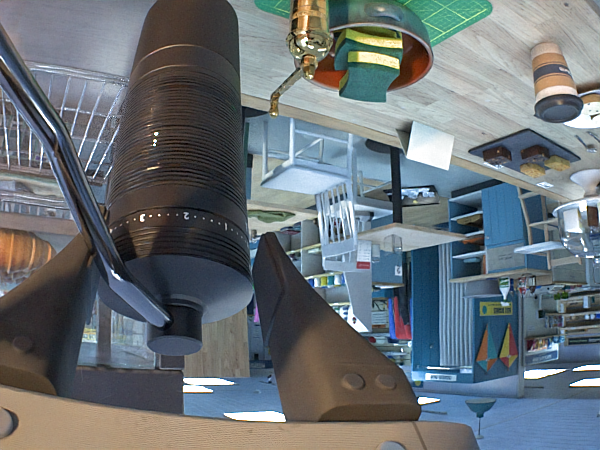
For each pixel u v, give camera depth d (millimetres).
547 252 3835
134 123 171
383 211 3739
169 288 146
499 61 764
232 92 197
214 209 154
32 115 87
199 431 70
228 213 158
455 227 4692
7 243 383
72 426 62
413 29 581
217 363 3417
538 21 628
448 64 793
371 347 108
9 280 535
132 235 142
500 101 915
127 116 179
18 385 72
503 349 5317
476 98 912
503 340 5380
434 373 5509
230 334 3547
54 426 60
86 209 105
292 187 3144
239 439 71
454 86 871
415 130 1046
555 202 5031
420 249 6238
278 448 71
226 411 5205
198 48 195
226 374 3425
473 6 616
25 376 71
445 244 5771
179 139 163
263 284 141
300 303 119
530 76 800
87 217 105
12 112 649
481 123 1030
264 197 5088
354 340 109
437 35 703
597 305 8701
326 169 2915
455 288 5539
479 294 4336
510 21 642
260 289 144
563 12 592
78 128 3109
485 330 5177
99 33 511
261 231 3110
